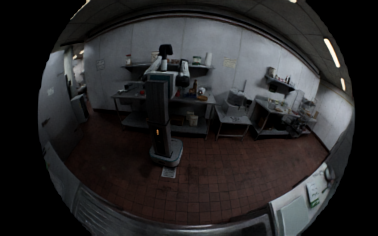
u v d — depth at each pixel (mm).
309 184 318
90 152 1209
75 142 1111
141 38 1525
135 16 1131
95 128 1815
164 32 1514
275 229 166
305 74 1753
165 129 1083
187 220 775
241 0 729
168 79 925
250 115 2590
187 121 2322
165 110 997
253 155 1826
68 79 1477
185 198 1063
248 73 1988
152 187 1120
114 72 1863
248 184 1262
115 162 1284
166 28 1466
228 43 1657
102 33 1144
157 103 946
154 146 1287
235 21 1355
